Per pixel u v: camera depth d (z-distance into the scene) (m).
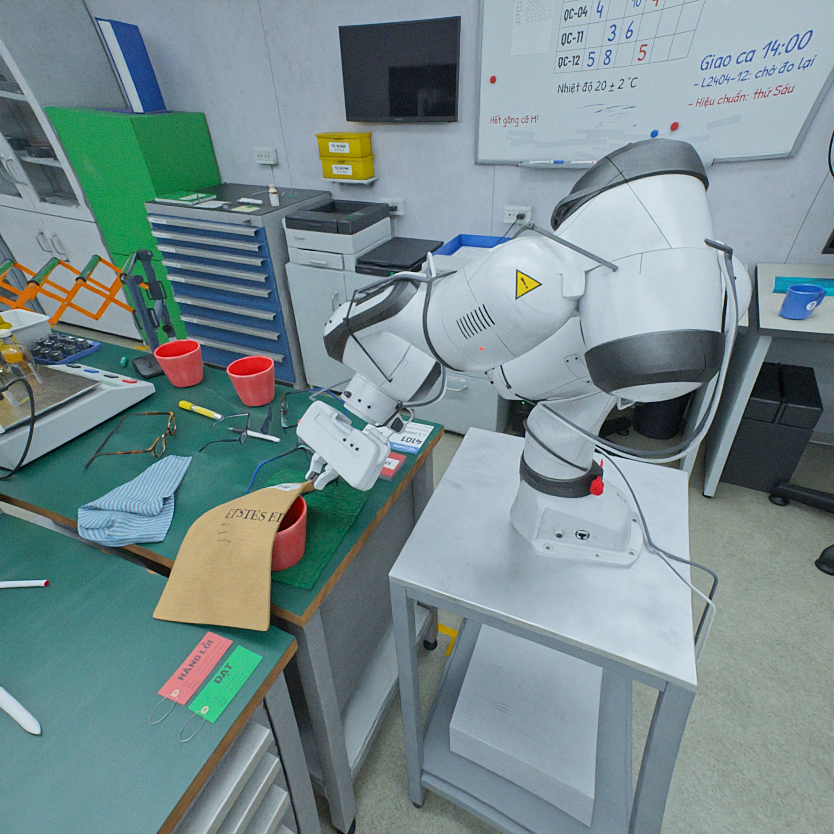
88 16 2.938
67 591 0.890
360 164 2.518
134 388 1.303
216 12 2.613
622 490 1.021
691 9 1.870
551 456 0.829
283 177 2.884
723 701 1.473
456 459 1.120
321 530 0.933
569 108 2.121
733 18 1.845
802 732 1.436
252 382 1.245
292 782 0.930
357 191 2.722
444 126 2.373
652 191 0.424
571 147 2.181
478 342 0.501
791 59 1.838
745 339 1.981
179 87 2.906
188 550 0.868
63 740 0.710
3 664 0.802
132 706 0.728
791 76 1.852
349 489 1.019
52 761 0.695
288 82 2.607
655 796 0.873
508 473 1.075
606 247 0.435
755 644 1.601
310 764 1.187
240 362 1.309
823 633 1.640
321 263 2.404
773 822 1.303
